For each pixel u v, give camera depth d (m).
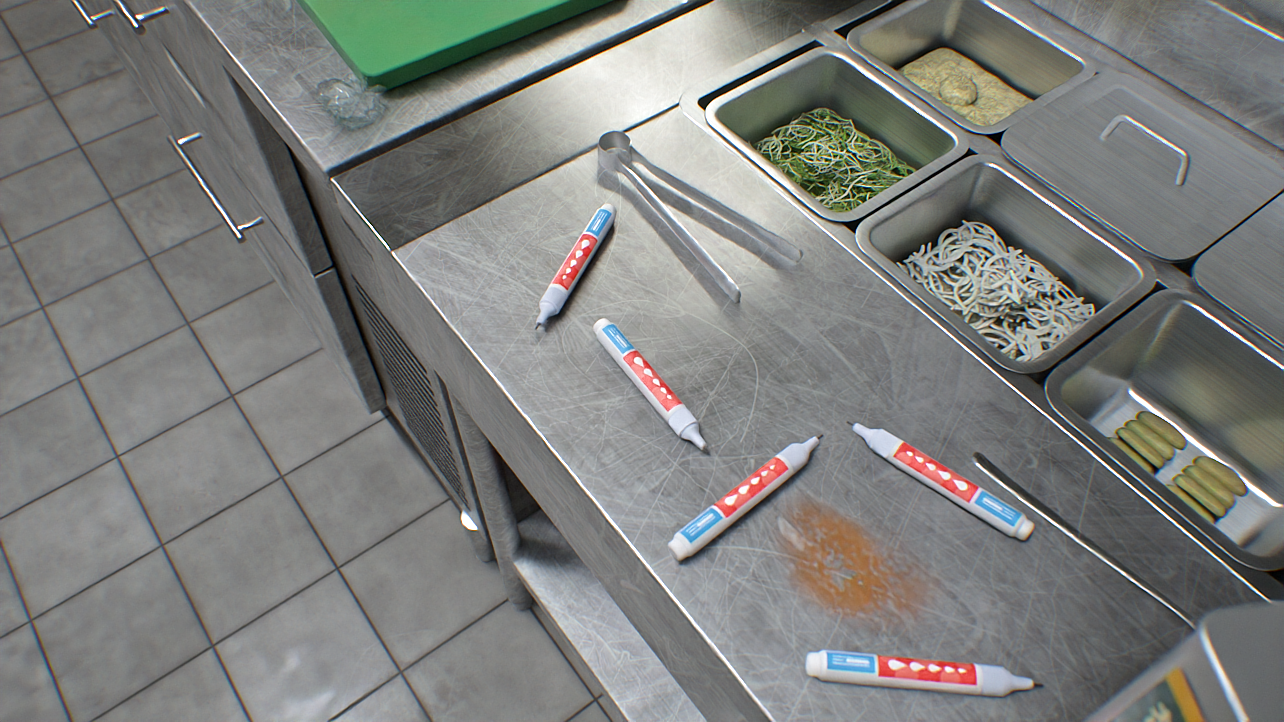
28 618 1.440
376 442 1.619
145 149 2.049
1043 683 0.534
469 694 1.372
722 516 0.578
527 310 0.691
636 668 1.192
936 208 0.776
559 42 0.876
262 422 1.643
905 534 0.587
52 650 1.411
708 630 0.552
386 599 1.456
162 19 1.153
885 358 0.665
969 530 0.588
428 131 0.818
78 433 1.631
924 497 0.602
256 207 1.330
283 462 1.597
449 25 0.858
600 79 0.845
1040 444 0.624
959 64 0.935
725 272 0.690
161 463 1.596
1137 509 0.596
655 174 0.767
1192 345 0.703
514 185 0.767
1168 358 0.724
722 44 0.873
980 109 0.891
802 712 0.525
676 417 0.620
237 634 1.425
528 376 0.657
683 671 0.678
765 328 0.681
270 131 1.038
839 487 0.606
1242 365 0.678
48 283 1.829
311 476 1.581
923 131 0.819
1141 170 0.765
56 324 1.770
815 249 0.725
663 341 0.675
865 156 0.851
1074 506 0.598
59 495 1.562
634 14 0.901
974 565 0.575
